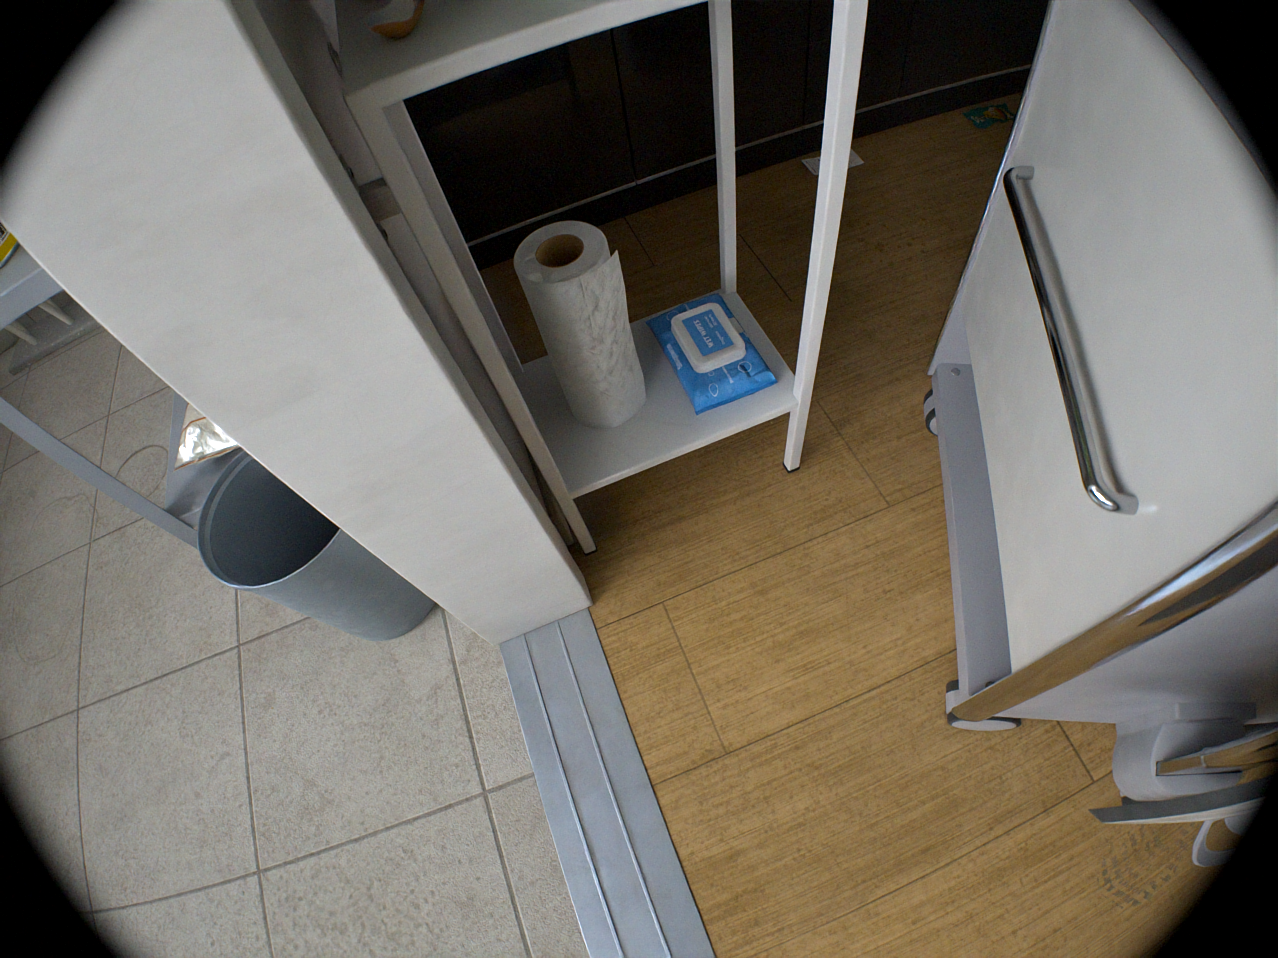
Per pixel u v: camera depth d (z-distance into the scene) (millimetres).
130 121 205
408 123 483
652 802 644
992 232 550
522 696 721
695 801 640
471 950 593
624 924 588
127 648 830
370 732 725
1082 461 327
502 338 709
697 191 1149
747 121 992
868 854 590
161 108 207
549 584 671
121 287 255
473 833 653
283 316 302
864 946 548
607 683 715
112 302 258
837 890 578
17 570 940
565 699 712
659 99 910
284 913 629
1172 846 534
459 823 660
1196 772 429
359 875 643
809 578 745
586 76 844
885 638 696
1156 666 368
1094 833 560
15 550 965
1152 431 297
